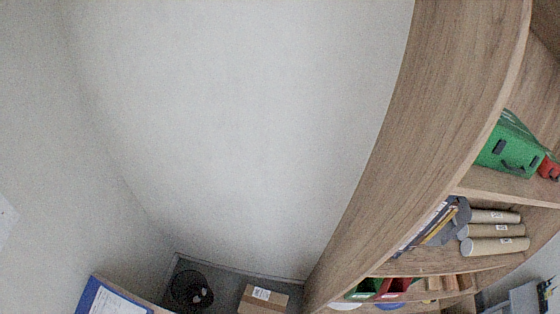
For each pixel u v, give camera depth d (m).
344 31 0.374
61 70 0.463
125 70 0.518
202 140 0.662
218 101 0.554
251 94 0.524
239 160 0.693
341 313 0.947
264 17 0.385
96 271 0.723
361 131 0.534
